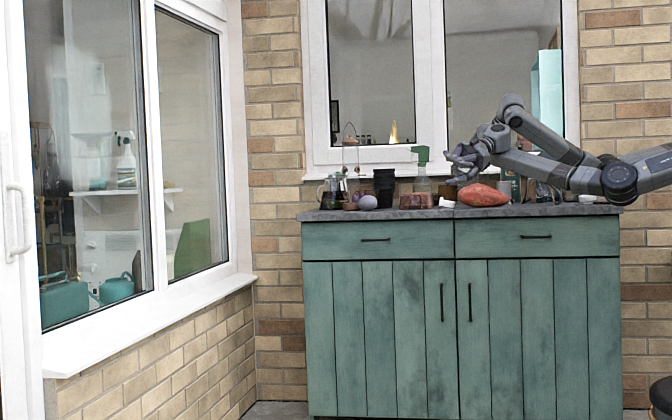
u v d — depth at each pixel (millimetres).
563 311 2739
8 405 1752
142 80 2576
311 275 2911
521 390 2783
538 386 2771
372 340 2879
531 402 2779
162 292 2635
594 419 2740
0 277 1736
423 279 2839
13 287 1782
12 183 1750
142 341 2333
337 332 2904
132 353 2266
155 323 2407
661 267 3092
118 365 2179
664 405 2422
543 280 2746
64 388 1905
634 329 3126
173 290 2726
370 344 2882
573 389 2748
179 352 2607
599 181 2291
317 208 3206
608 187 2253
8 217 1758
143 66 2579
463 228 2791
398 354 2863
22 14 1875
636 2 3055
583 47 3105
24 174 1814
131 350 2265
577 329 2733
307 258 2910
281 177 3376
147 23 2577
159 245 2620
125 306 2370
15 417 1776
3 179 1745
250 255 3423
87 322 2140
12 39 1782
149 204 2598
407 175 3233
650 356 3124
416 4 3254
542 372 2765
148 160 2596
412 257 2833
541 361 2764
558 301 2741
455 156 2394
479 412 2817
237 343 3207
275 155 3375
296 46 3331
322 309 2910
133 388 2263
